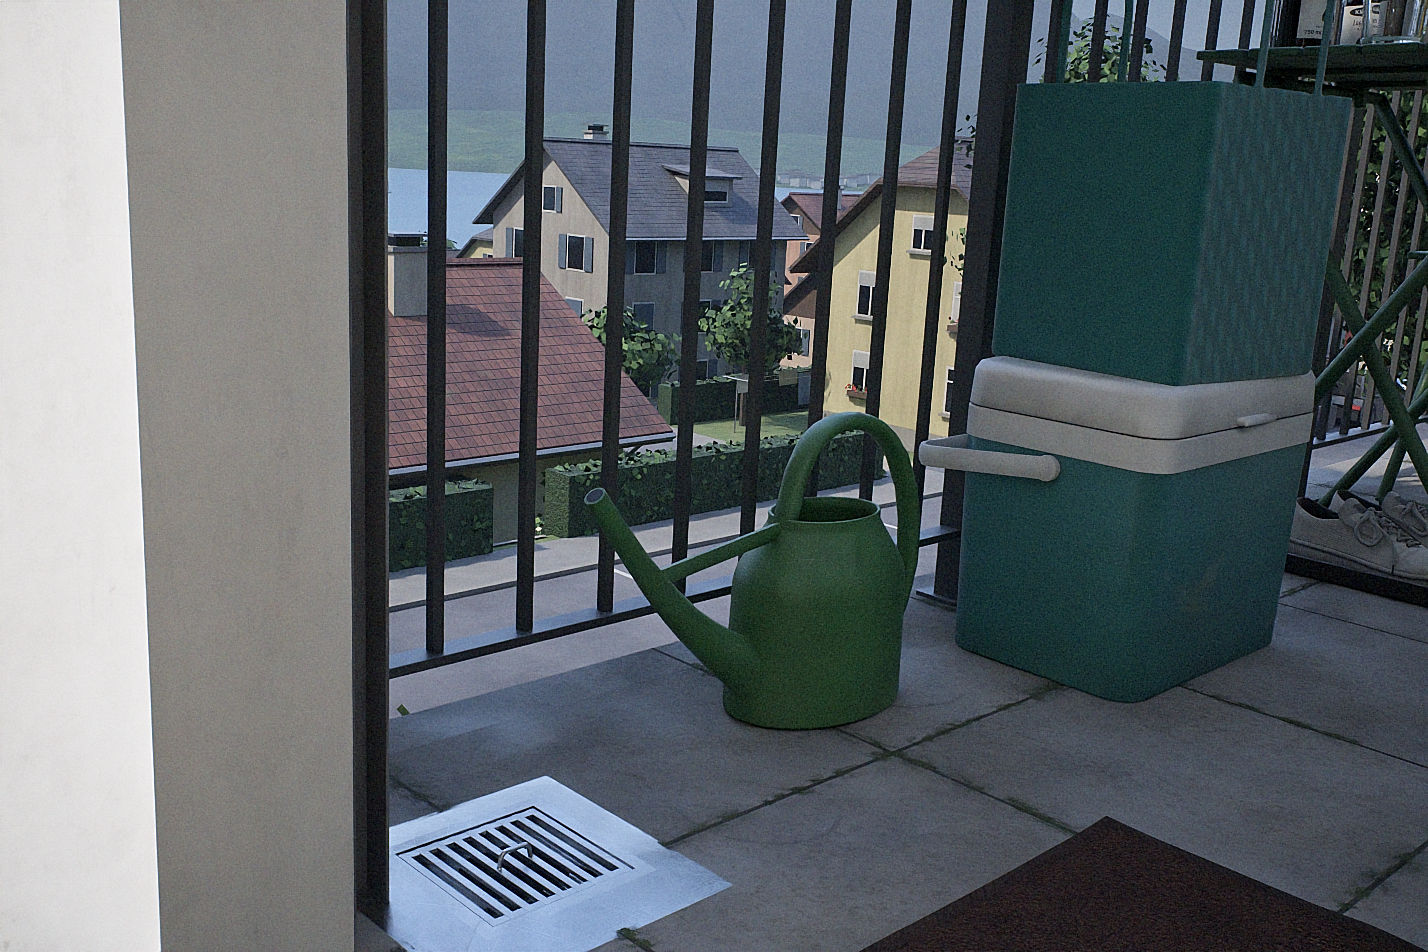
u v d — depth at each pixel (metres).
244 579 0.837
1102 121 1.444
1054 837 1.162
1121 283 1.446
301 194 0.813
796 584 1.321
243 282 0.800
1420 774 1.327
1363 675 1.588
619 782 1.222
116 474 0.771
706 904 1.030
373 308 0.919
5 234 0.708
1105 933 1.006
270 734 0.871
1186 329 1.396
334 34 0.808
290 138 0.802
